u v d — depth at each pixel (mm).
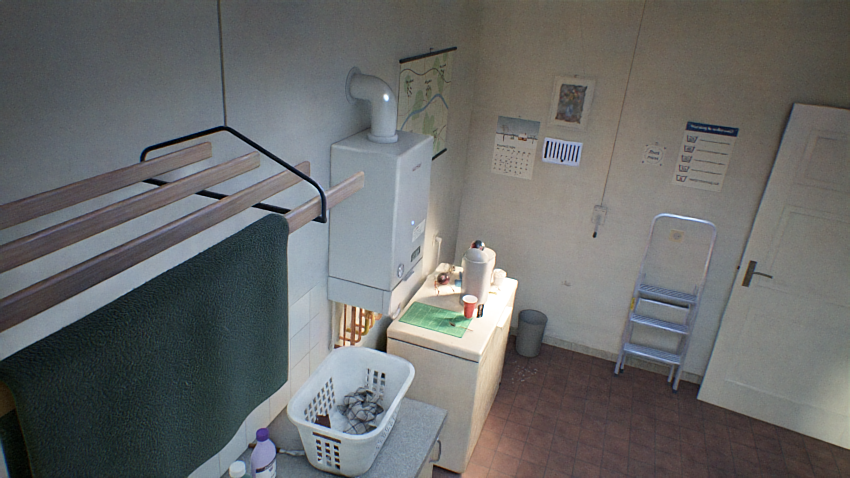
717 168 3778
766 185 3717
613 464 3519
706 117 3702
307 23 1987
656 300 4224
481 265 3257
